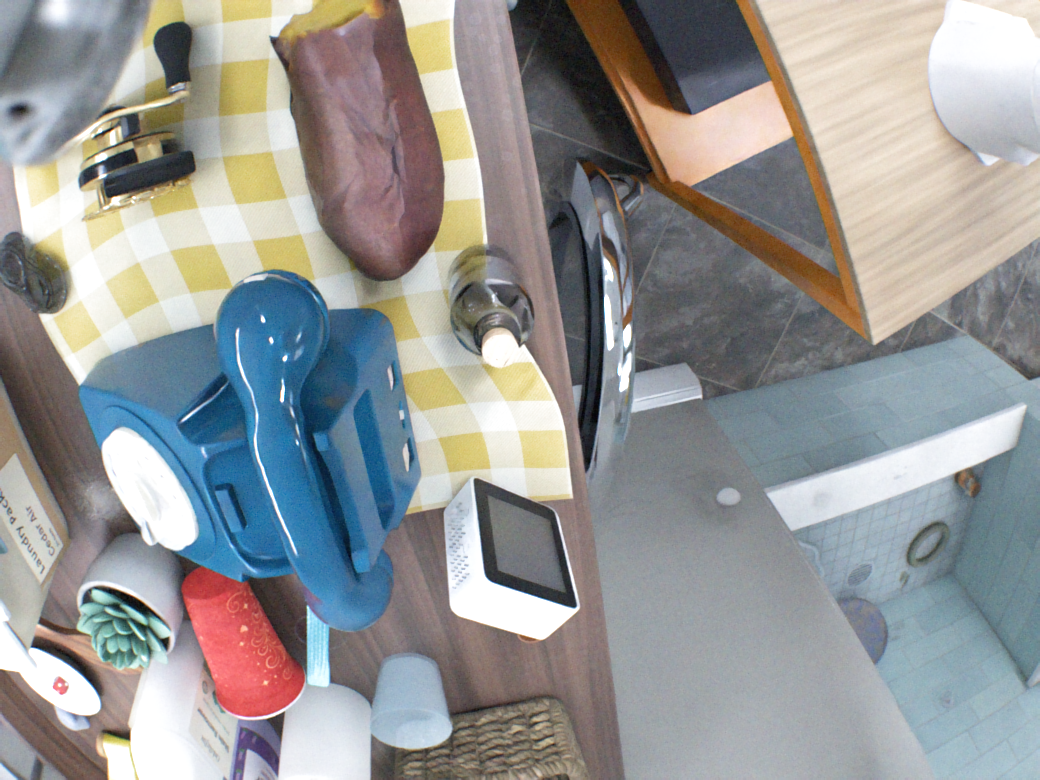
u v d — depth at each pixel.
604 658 0.540
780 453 1.382
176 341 0.340
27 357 0.348
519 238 0.362
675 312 1.506
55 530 0.379
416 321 0.376
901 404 1.438
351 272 0.358
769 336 1.567
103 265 0.331
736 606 0.926
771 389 1.610
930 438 1.283
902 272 0.591
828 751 0.666
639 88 1.117
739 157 1.198
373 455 0.350
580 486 0.446
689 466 1.248
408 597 0.476
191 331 0.346
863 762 0.632
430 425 0.409
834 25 0.468
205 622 0.400
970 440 1.298
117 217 0.319
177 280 0.344
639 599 0.981
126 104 0.290
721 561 1.015
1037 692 1.195
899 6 0.458
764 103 1.149
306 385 0.319
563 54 1.208
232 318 0.266
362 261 0.301
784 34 0.471
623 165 1.332
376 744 0.572
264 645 0.427
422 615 0.487
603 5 1.035
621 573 1.038
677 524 1.114
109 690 0.510
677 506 1.155
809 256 1.478
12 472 0.339
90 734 0.552
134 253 0.331
